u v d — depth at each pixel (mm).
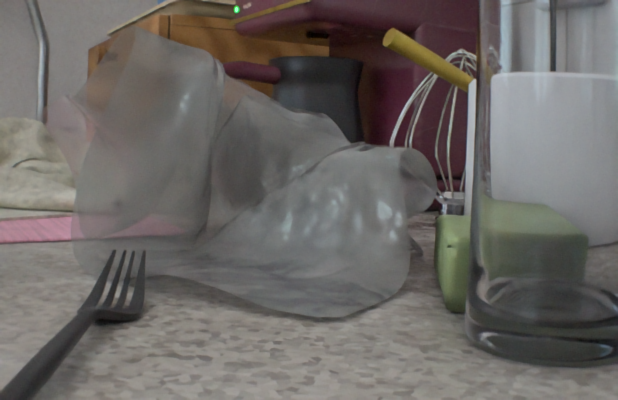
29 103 1064
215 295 266
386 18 565
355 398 163
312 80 582
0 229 405
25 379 143
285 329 222
